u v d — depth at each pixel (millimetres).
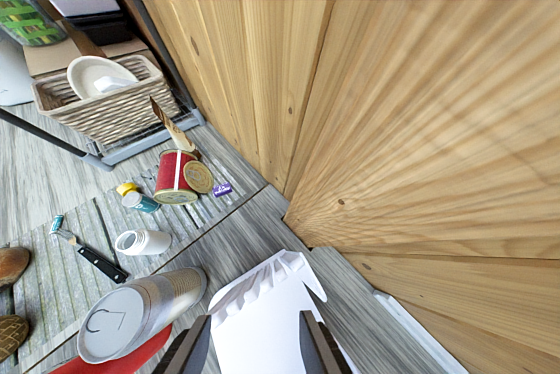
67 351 229
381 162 71
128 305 144
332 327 257
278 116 185
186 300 203
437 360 236
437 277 148
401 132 57
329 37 93
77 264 291
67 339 244
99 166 369
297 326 245
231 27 153
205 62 248
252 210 351
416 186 65
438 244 124
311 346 63
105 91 313
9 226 319
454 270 128
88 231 321
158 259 302
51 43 405
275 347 232
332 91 113
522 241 83
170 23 259
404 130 56
